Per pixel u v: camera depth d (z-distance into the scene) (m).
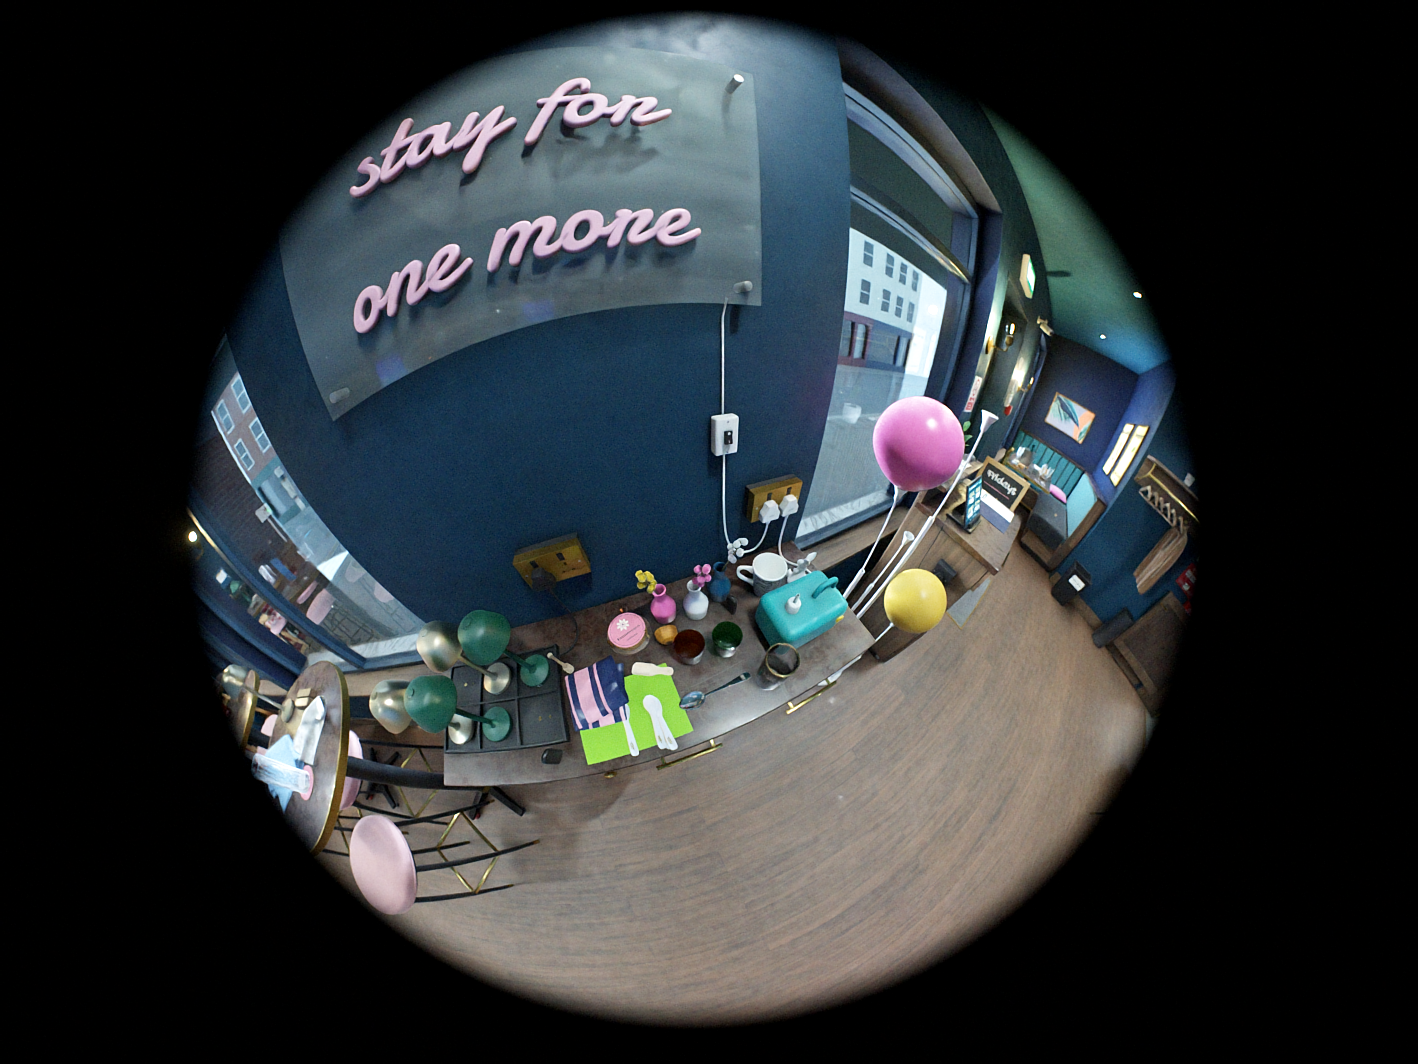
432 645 0.293
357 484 0.230
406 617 0.556
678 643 0.548
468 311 0.202
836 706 1.058
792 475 0.618
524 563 0.441
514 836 0.525
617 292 0.270
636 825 0.679
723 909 0.346
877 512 1.264
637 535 0.565
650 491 0.506
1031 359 0.959
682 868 0.519
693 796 0.796
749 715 0.440
